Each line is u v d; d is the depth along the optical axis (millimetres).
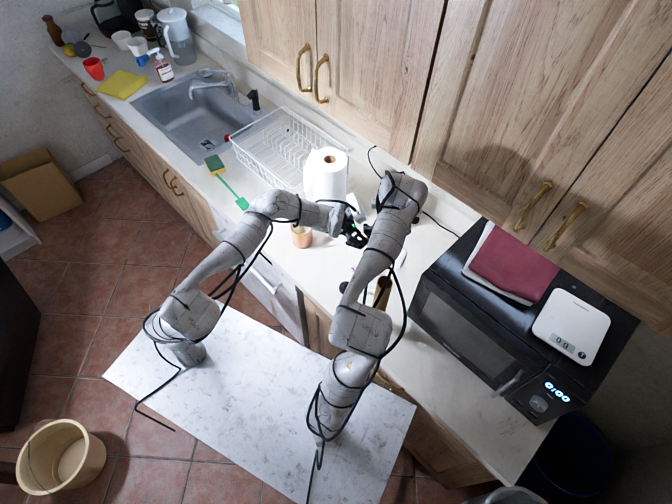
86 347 2214
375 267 760
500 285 1052
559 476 1801
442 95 835
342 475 1210
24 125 2477
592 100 630
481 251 1105
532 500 1425
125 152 2763
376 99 989
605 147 658
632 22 538
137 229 2679
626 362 1331
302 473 1213
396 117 973
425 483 1851
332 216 1015
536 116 714
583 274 841
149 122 1905
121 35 2269
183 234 2656
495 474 1103
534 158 774
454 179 953
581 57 611
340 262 1461
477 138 836
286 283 1594
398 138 1012
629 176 657
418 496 1822
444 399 1189
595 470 1581
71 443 1914
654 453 1428
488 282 1069
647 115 588
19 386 1926
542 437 1131
